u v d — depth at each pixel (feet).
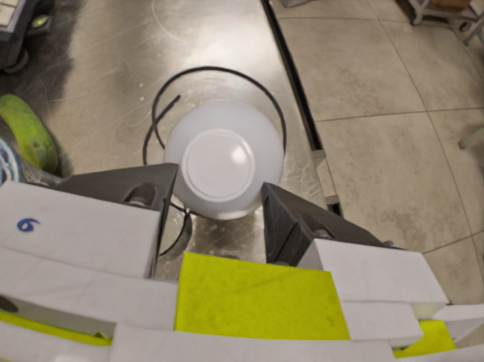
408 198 3.742
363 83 4.284
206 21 1.443
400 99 4.271
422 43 4.814
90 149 1.166
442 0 4.471
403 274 0.245
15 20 1.003
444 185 3.867
